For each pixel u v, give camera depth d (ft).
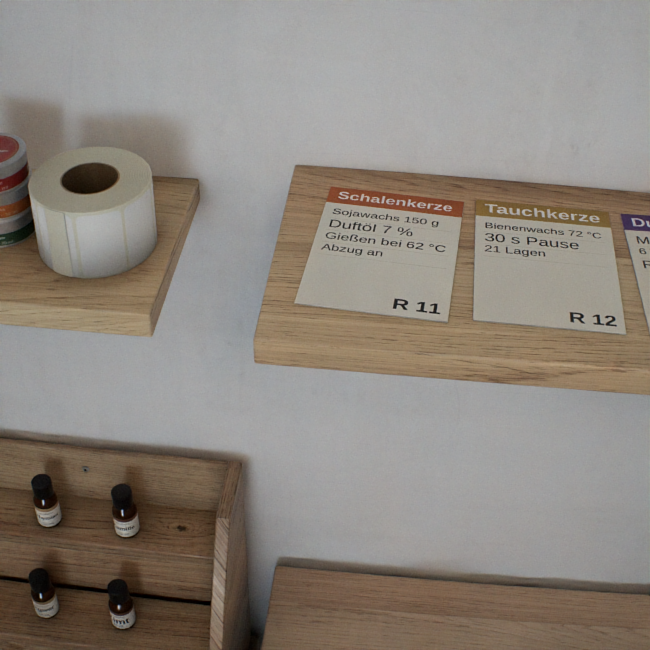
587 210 2.774
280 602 3.792
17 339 3.427
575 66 2.660
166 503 3.732
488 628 3.720
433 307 2.454
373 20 2.642
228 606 3.514
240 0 2.642
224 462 3.594
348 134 2.850
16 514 3.685
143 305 2.549
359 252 2.609
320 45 2.698
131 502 3.540
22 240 2.732
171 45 2.737
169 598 4.083
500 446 3.505
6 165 2.584
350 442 3.560
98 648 3.585
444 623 3.735
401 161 2.885
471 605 3.796
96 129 2.914
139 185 2.597
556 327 2.411
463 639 3.684
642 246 2.658
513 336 2.389
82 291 2.585
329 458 3.617
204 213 3.053
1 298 2.558
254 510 3.821
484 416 3.429
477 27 2.625
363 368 2.384
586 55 2.638
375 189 2.831
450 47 2.666
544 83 2.699
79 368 3.477
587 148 2.801
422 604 3.797
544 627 3.723
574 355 2.344
